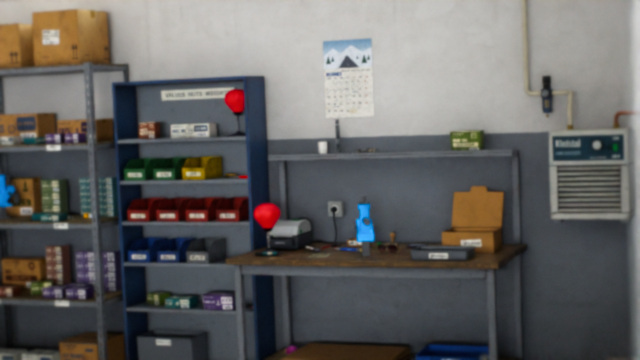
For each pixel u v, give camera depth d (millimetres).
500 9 6325
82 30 6890
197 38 7017
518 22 6294
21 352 7285
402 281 6650
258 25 6862
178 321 7189
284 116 6844
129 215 6981
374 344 6742
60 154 7440
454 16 6422
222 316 7073
